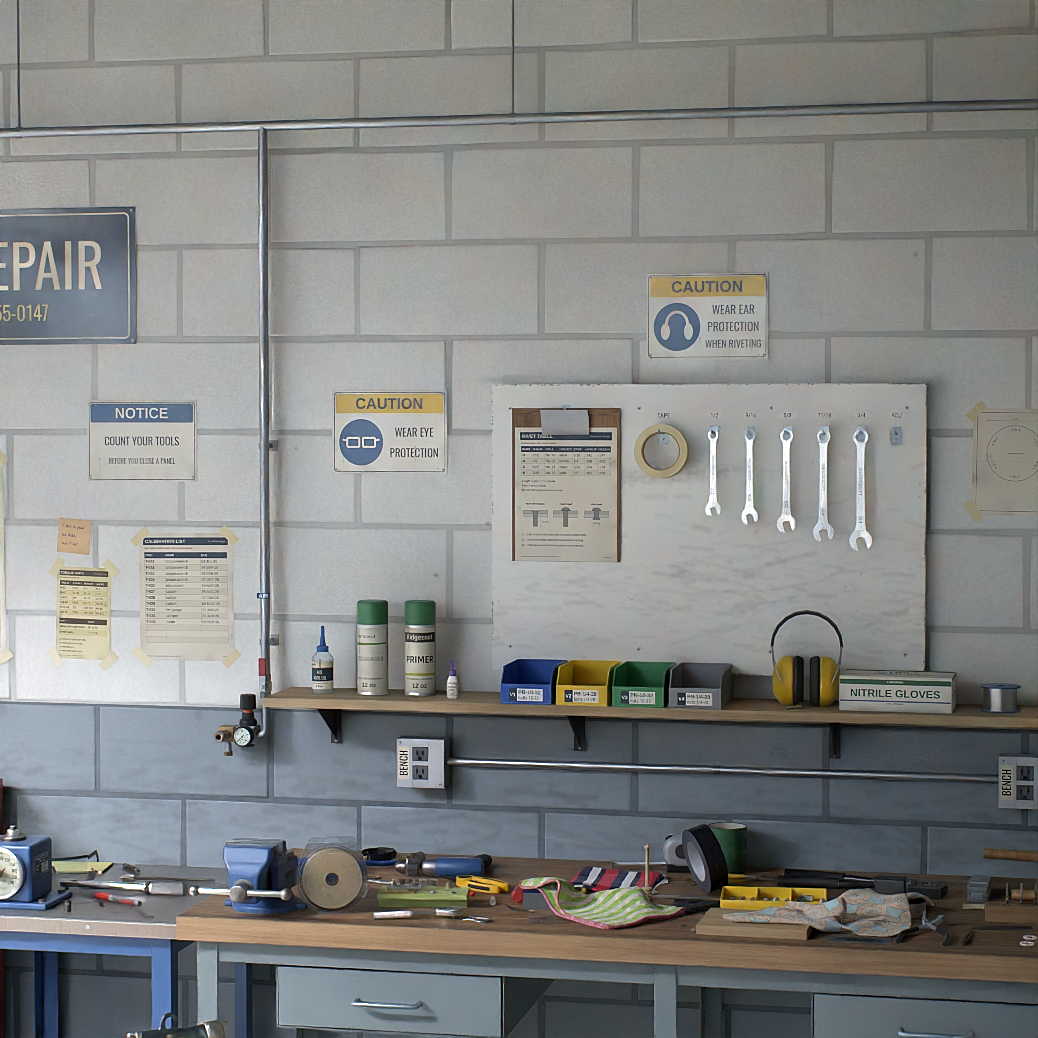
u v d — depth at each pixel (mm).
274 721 5054
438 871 4703
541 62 4867
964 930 4237
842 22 4729
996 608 4716
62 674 5154
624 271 4848
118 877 4977
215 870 5053
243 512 5048
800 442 4754
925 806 4763
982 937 4181
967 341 4705
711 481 4770
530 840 4943
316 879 4365
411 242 4944
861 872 4773
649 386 4815
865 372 4751
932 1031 4112
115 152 5075
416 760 4930
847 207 4744
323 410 4999
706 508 4772
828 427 4739
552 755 4925
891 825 4781
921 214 4713
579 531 4853
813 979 4146
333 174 4973
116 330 5089
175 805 5111
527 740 4935
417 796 4993
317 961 4342
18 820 5192
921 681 4587
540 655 4889
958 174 4695
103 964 5162
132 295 5077
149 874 5009
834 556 4749
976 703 4733
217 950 4381
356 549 4998
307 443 5011
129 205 5073
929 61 4698
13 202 5131
